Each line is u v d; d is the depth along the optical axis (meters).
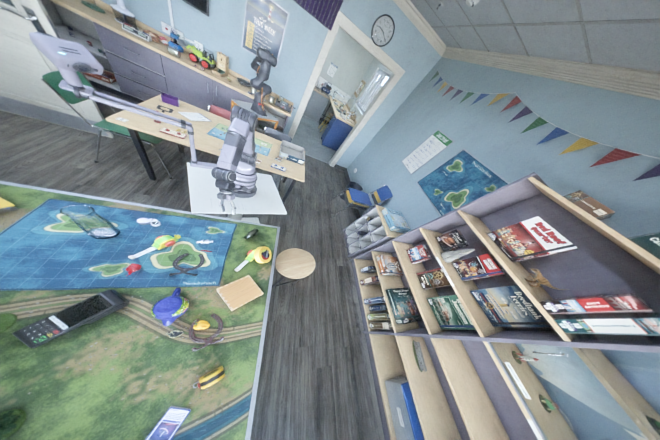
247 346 0.706
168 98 1.587
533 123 1.358
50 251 0.608
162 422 0.502
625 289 0.876
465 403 1.061
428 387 1.358
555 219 1.138
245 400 0.612
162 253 0.762
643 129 0.962
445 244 1.508
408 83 2.745
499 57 1.713
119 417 0.481
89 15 1.664
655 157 0.894
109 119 1.216
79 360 0.506
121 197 1.559
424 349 1.565
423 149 2.281
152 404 0.518
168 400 0.536
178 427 0.510
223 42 2.183
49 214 0.665
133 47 1.880
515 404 1.073
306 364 1.448
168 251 0.777
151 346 0.586
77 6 1.661
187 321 0.667
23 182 1.304
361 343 1.787
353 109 4.996
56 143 1.577
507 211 1.362
